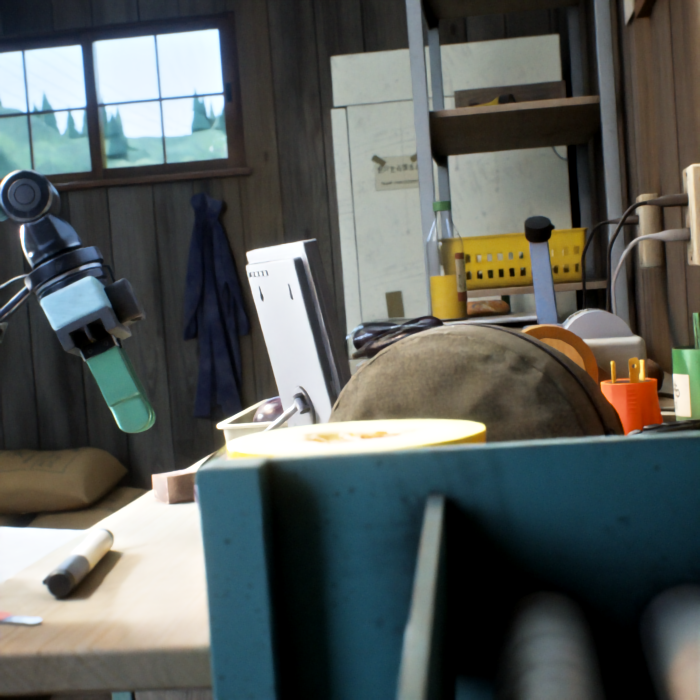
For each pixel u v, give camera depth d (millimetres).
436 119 2471
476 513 536
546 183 3708
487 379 877
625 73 2340
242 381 4642
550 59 3685
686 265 1740
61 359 4726
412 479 539
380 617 544
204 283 4597
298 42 4539
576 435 858
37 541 1141
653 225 1948
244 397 4644
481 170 3730
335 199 4556
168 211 4638
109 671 616
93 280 1013
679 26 1661
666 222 1902
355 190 3781
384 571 543
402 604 543
